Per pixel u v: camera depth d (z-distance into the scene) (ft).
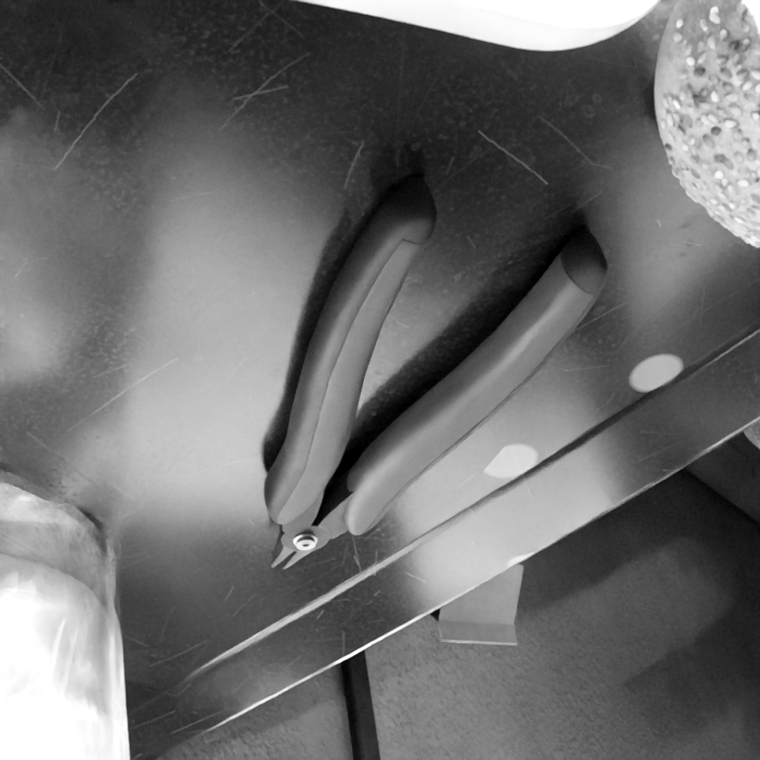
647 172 0.605
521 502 0.867
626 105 0.565
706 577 4.193
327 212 0.598
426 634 2.426
